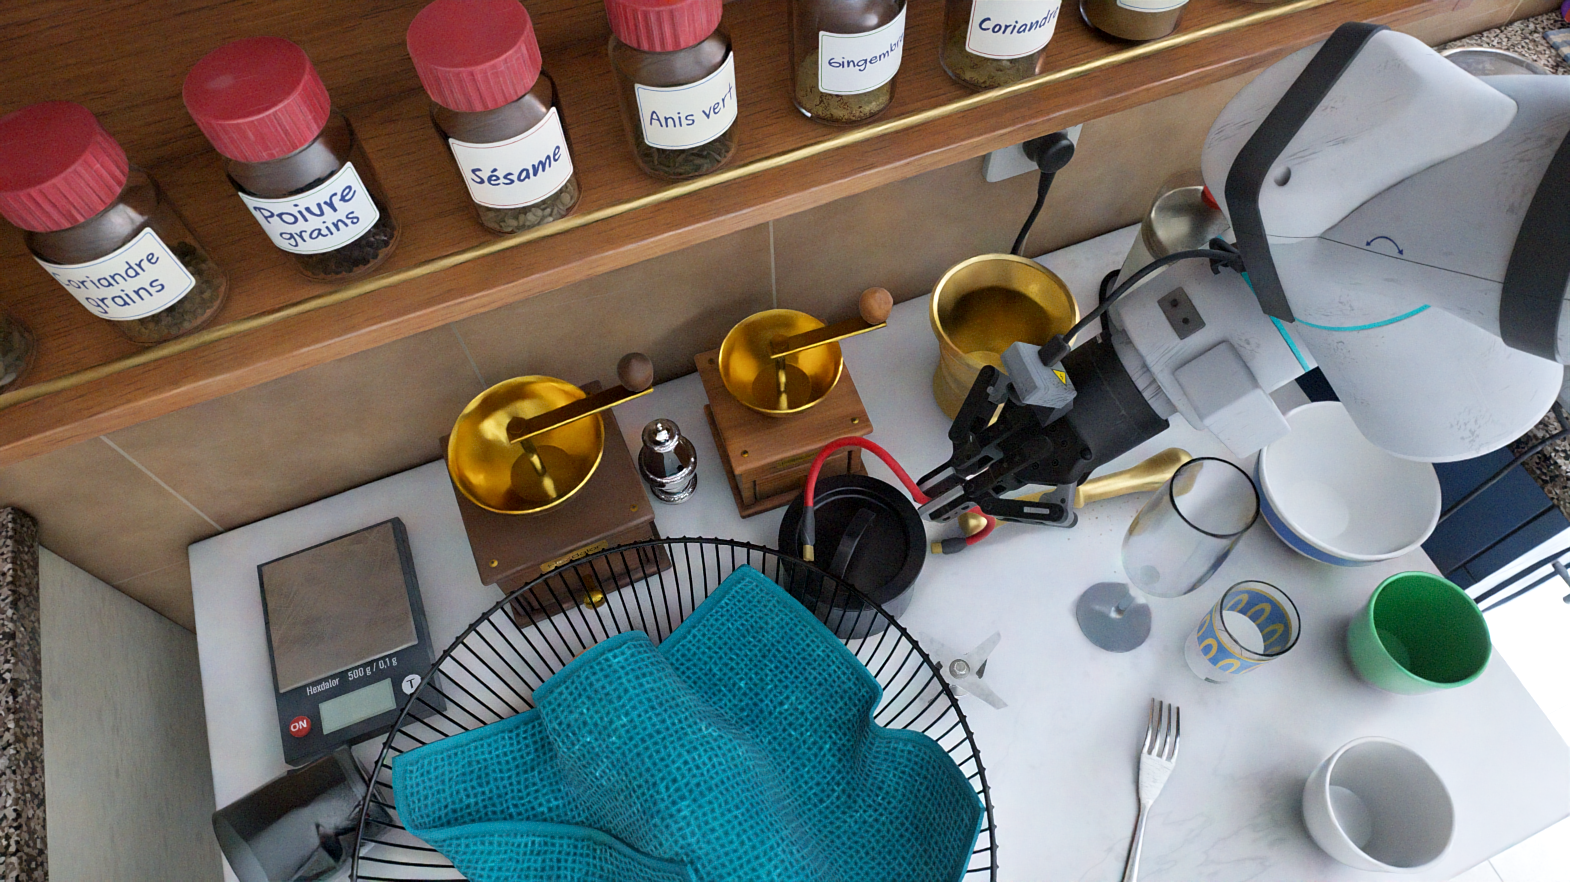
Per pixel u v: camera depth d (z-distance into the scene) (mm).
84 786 681
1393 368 450
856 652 686
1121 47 535
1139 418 596
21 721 611
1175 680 727
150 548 788
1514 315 345
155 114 484
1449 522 814
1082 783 693
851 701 694
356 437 772
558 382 686
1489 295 351
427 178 497
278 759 710
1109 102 519
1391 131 368
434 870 672
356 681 717
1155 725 711
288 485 789
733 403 748
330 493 820
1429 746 700
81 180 371
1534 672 1480
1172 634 744
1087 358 608
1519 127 339
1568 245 317
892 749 655
